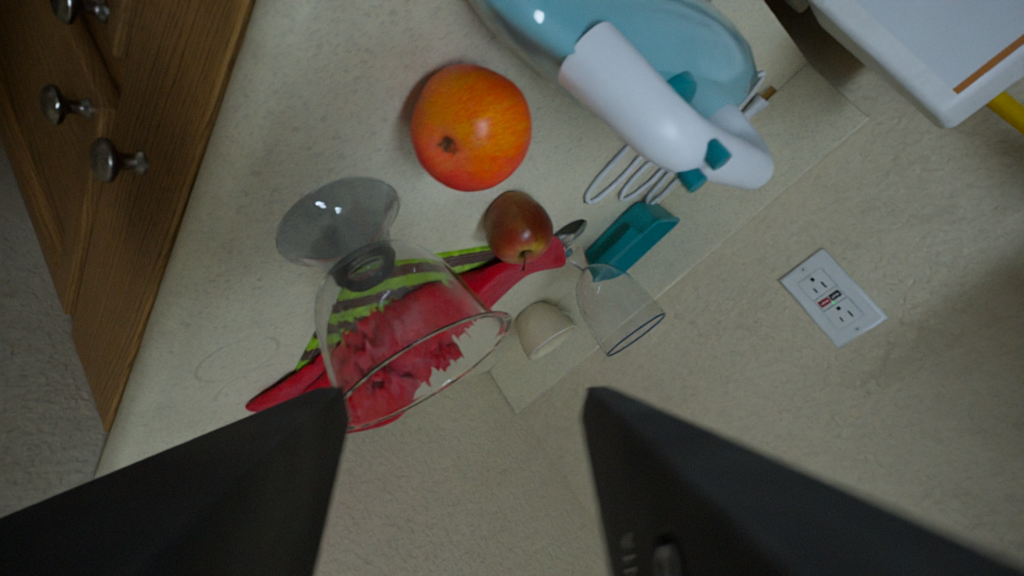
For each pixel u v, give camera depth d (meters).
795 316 0.701
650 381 0.843
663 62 0.293
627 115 0.248
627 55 0.246
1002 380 0.582
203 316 0.365
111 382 0.491
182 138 0.334
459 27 0.286
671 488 0.066
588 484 0.940
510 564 0.791
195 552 0.050
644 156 0.263
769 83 0.627
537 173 0.477
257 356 0.455
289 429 0.078
